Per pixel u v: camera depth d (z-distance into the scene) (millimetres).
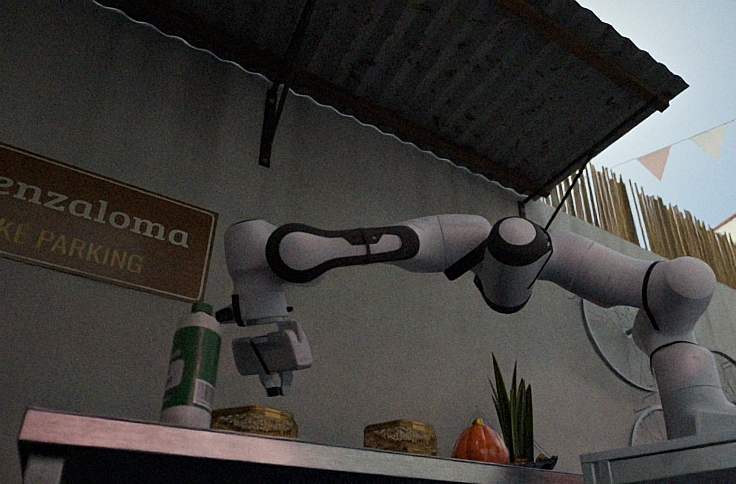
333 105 1955
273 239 959
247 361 1101
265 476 928
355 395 1595
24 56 1417
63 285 1274
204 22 1641
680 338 1120
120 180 1439
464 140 2108
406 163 2077
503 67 1785
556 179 2210
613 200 2946
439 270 1130
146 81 1588
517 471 1097
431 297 1899
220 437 806
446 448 1704
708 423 965
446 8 1584
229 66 1776
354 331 1673
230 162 1647
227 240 1019
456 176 2214
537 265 1091
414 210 2009
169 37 1688
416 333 1805
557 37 1623
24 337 1194
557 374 2117
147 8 1562
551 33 1610
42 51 1449
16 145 1328
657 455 813
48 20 1489
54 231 1301
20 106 1366
